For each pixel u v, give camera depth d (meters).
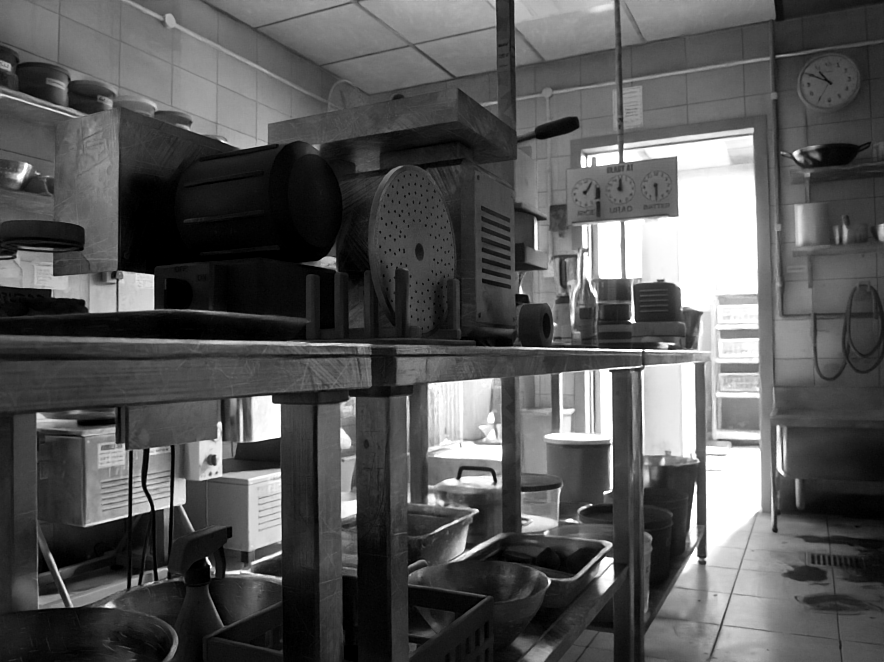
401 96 1.185
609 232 4.670
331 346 0.616
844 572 2.779
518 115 4.559
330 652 0.638
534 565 1.680
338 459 0.656
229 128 3.823
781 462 3.456
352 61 4.452
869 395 3.652
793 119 3.862
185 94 3.547
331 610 0.641
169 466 2.618
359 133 1.170
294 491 0.636
